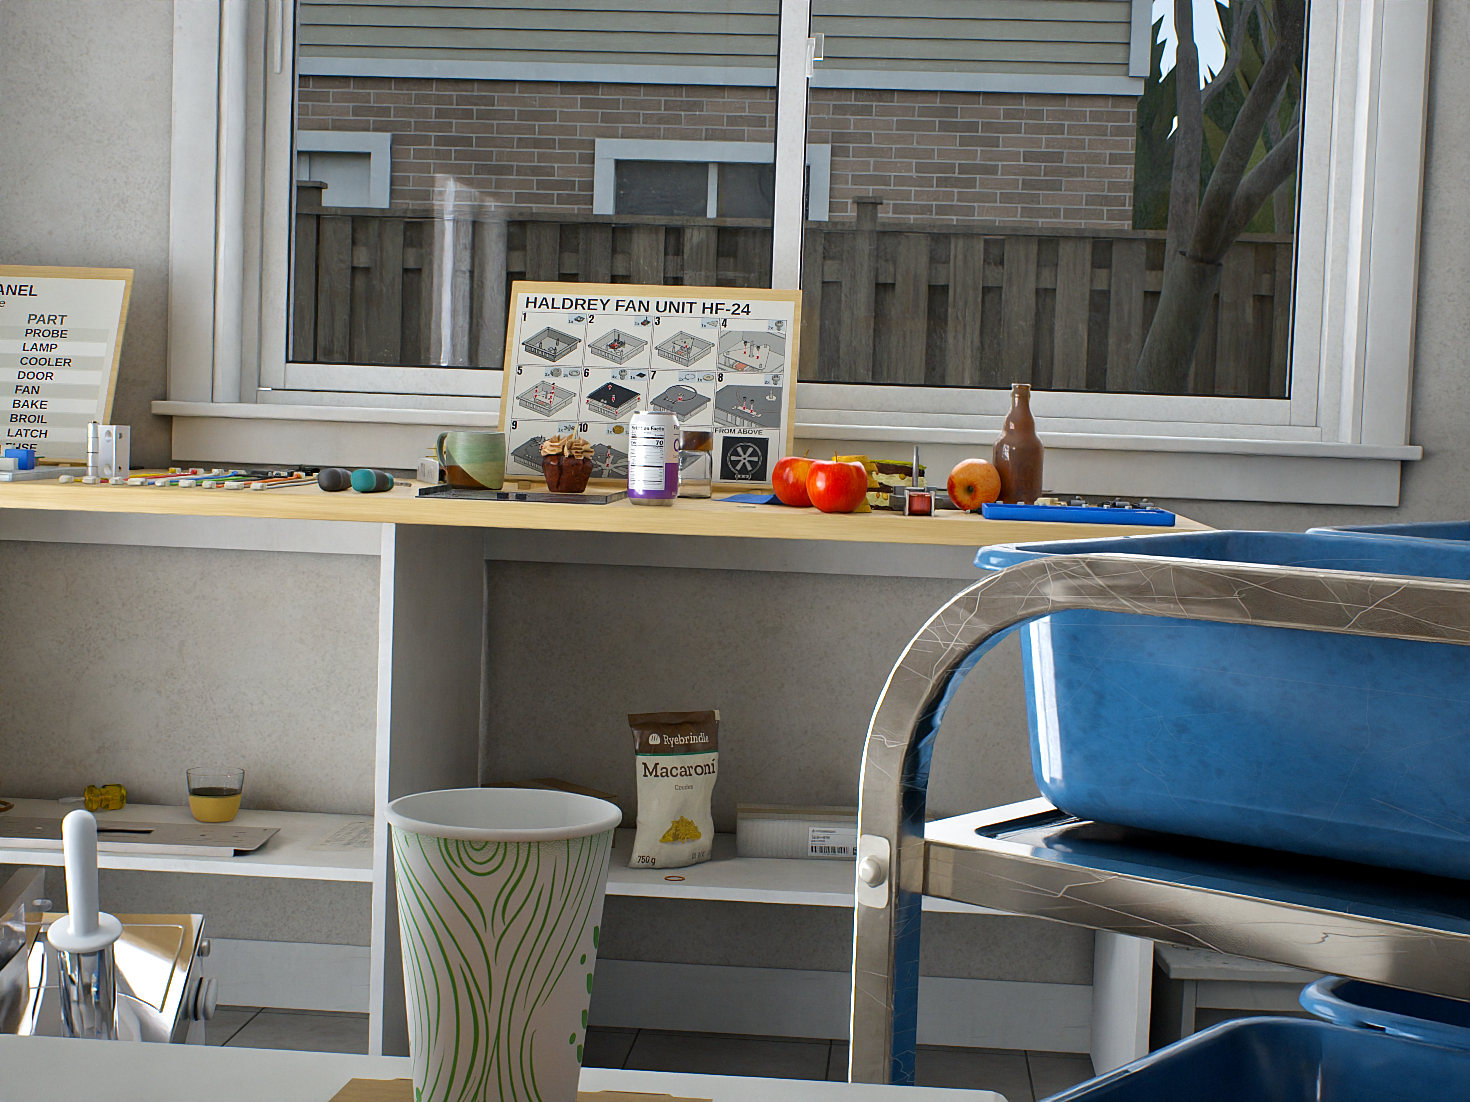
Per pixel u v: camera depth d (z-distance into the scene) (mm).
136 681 3569
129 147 3517
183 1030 2395
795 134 3544
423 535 3051
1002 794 3473
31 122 3527
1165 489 3413
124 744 3576
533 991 725
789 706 3490
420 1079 740
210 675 3559
